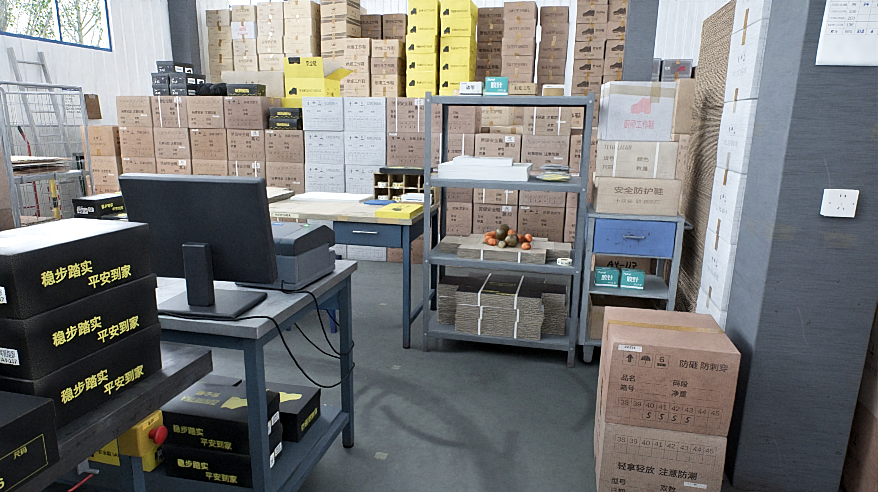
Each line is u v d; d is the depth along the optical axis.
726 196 2.381
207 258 1.558
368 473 2.167
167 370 1.337
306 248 1.822
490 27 8.804
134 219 1.573
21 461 0.907
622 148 2.904
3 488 0.880
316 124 5.240
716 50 2.802
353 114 5.158
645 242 2.912
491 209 5.065
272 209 3.412
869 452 1.970
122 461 1.527
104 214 4.164
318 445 2.060
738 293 2.146
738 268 2.166
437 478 2.144
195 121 5.520
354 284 4.650
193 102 5.478
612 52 8.483
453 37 8.398
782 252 1.859
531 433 2.464
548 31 8.591
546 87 3.110
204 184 1.495
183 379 1.357
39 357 1.025
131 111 5.663
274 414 1.904
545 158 4.841
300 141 5.323
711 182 2.729
